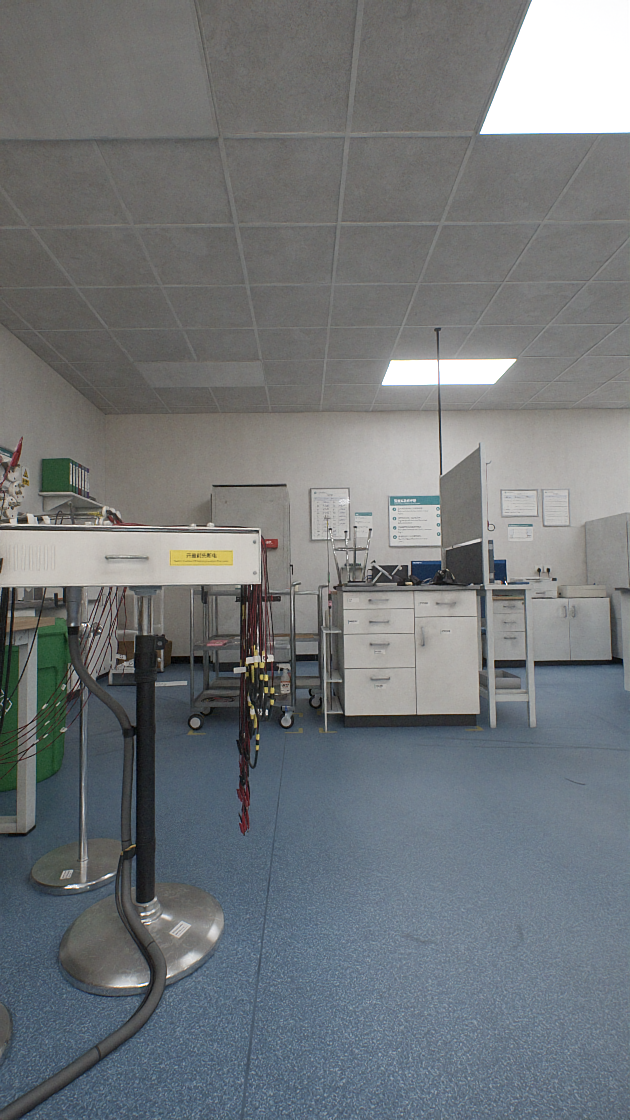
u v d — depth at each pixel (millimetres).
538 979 1157
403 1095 897
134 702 4039
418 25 1960
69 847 1722
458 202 2870
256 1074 940
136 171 2628
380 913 1397
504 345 4595
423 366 4978
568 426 6279
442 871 1598
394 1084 917
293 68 2116
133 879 1576
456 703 3181
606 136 2458
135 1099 897
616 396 5888
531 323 4213
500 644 5439
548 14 1914
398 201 2856
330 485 6232
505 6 1899
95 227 3024
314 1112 870
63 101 2230
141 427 6255
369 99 2255
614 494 6242
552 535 6215
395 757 2665
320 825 1917
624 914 1379
